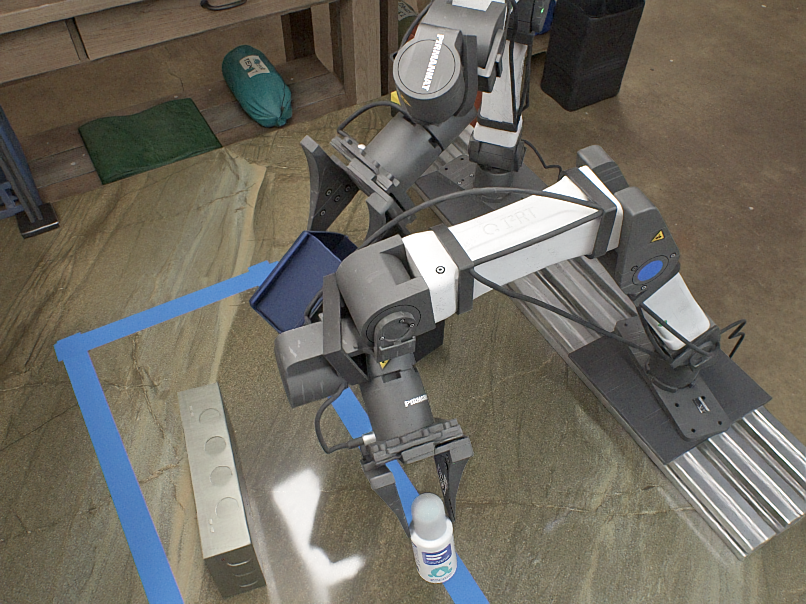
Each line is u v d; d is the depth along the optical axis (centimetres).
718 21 310.7
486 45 65.5
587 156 62.8
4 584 83.3
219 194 127.2
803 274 215.0
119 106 263.5
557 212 59.8
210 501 76.7
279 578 84.2
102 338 106.3
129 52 173.1
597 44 247.8
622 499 91.3
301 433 96.7
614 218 59.3
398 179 65.8
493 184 116.0
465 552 86.6
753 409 94.9
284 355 60.5
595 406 100.2
